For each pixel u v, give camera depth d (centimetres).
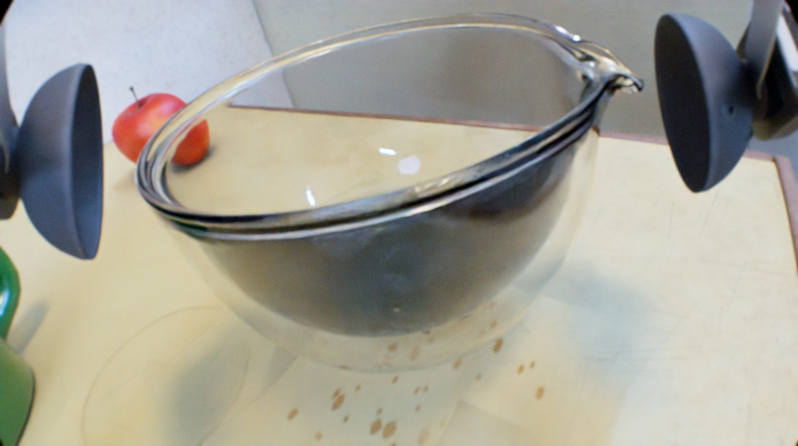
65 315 18.6
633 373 11.2
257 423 12.3
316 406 12.5
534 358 12.3
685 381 10.6
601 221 16.4
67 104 5.7
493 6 36.6
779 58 5.7
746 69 6.8
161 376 14.5
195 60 47.6
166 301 17.9
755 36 5.4
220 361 14.6
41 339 17.5
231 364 14.4
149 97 28.0
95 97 8.1
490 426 10.9
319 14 48.0
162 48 43.7
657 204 16.5
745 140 6.6
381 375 12.9
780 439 8.4
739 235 14.2
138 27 40.7
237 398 13.2
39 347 17.0
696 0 27.2
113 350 16.0
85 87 7.6
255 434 12.0
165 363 15.0
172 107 27.1
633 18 30.8
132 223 24.6
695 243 14.4
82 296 19.5
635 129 36.7
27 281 22.0
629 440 9.8
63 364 15.9
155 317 17.2
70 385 14.8
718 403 9.8
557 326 13.0
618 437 9.9
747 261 13.2
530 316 13.5
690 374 10.7
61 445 12.6
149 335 16.4
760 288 12.2
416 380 12.5
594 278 14.2
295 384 13.2
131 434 12.7
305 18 49.5
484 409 11.4
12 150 6.0
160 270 19.9
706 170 8.3
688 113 9.1
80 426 13.2
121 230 24.2
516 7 35.5
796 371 9.7
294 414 12.3
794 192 15.1
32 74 32.8
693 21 6.6
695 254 14.0
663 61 9.0
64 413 13.7
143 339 16.2
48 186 5.6
